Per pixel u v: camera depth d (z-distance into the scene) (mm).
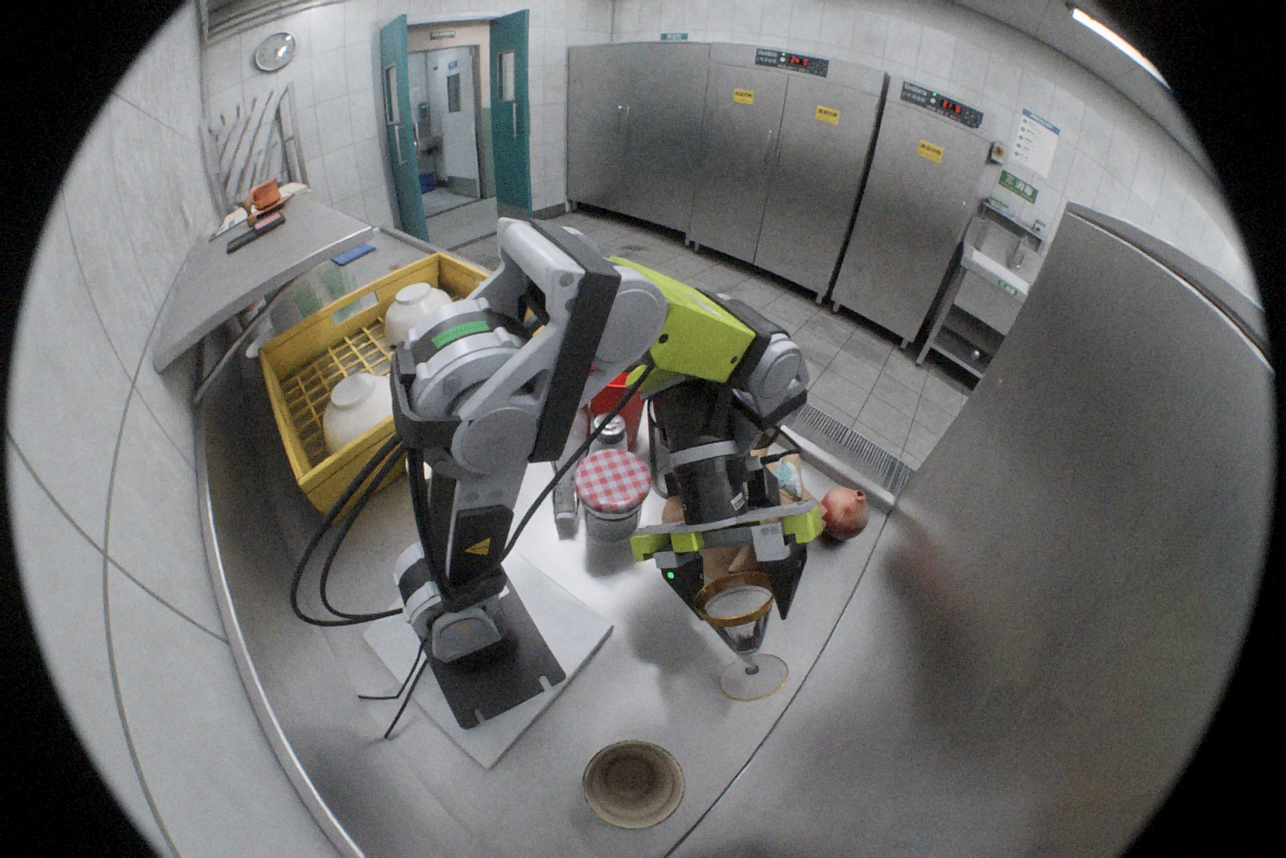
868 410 2035
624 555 500
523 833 270
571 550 500
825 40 1783
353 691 334
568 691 384
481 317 181
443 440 165
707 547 342
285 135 1392
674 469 336
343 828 128
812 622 447
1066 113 926
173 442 249
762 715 373
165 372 273
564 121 3093
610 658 413
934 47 1317
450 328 172
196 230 606
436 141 4275
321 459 557
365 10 1156
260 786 105
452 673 360
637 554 366
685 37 2362
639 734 357
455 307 185
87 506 75
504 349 168
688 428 323
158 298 282
